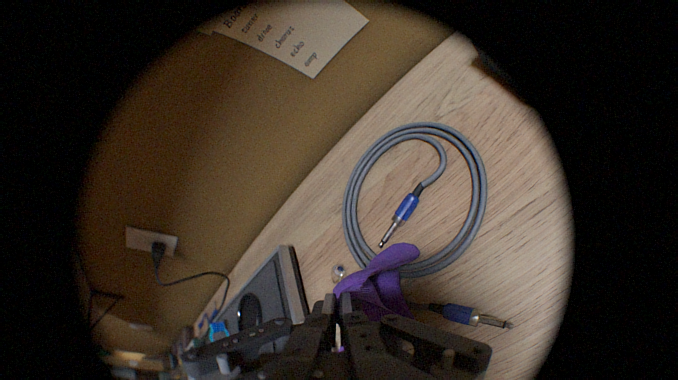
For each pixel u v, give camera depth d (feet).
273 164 1.119
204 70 0.626
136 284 1.664
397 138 0.776
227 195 1.202
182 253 1.502
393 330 0.333
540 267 0.388
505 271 0.464
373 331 0.295
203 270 1.754
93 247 1.124
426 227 0.669
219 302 1.958
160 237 1.278
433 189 0.667
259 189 1.233
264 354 1.022
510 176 0.475
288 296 0.966
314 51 0.676
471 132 0.574
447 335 0.281
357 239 0.855
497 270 0.482
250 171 1.116
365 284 0.584
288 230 1.250
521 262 0.432
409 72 0.784
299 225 1.179
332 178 1.050
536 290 0.386
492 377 0.416
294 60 0.694
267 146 1.021
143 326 2.531
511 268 0.452
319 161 1.176
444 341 0.268
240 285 1.627
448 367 0.237
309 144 1.072
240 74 0.693
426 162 0.696
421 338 0.288
